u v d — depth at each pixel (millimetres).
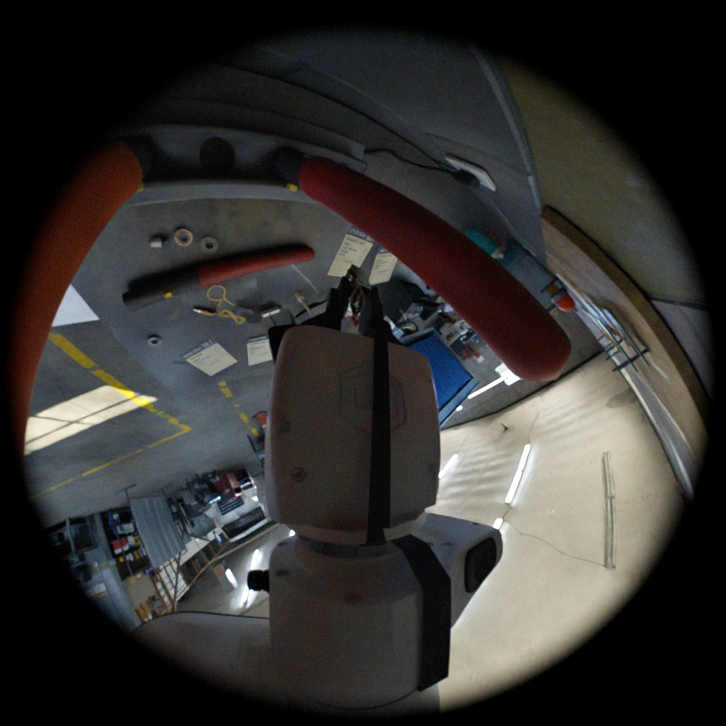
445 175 365
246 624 55
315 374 86
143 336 291
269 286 416
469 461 6793
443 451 9506
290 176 146
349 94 130
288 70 92
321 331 98
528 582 1515
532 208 218
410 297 702
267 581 54
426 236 81
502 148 112
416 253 88
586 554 1240
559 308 2420
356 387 91
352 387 91
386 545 66
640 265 87
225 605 4013
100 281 167
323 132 171
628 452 1786
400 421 92
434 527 97
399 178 331
